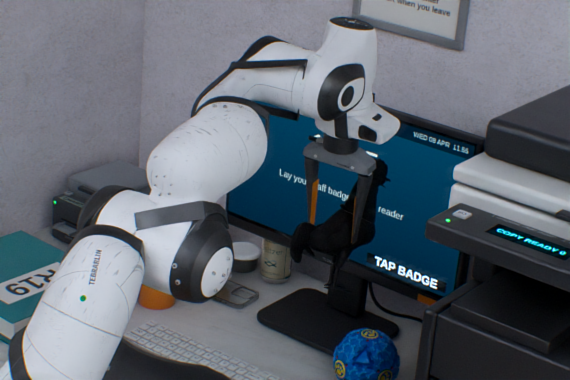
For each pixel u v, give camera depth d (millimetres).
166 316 2381
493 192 1744
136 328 2294
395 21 2354
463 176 1766
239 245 2607
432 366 1849
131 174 2674
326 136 1965
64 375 1473
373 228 2085
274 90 1845
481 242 1663
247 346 2302
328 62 1821
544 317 1794
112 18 2680
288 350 2302
